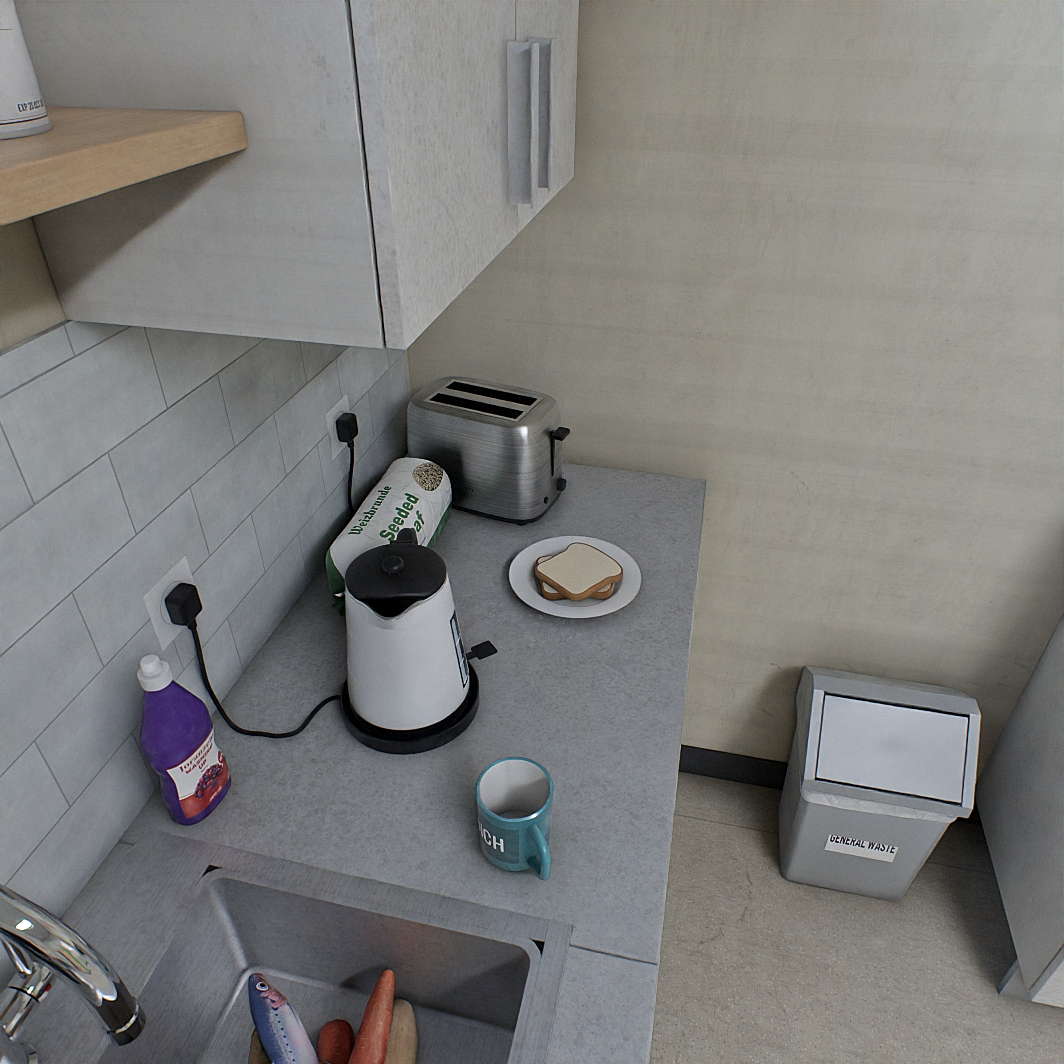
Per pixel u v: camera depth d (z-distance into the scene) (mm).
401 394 1527
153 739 806
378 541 1133
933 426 1401
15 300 658
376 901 813
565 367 1495
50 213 654
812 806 1623
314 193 595
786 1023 1551
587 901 816
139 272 667
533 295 1430
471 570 1280
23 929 453
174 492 887
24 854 737
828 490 1517
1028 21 1058
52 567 726
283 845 867
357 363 1313
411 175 617
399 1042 817
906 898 1768
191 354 883
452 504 1411
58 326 698
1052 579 1517
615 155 1268
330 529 1297
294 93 557
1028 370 1312
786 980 1620
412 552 942
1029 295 1248
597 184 1299
